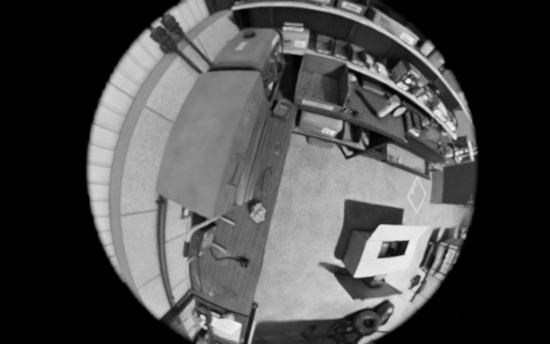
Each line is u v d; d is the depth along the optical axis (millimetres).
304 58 594
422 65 371
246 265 547
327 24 465
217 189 273
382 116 629
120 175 210
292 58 679
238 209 614
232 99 306
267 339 1084
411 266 1260
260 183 631
